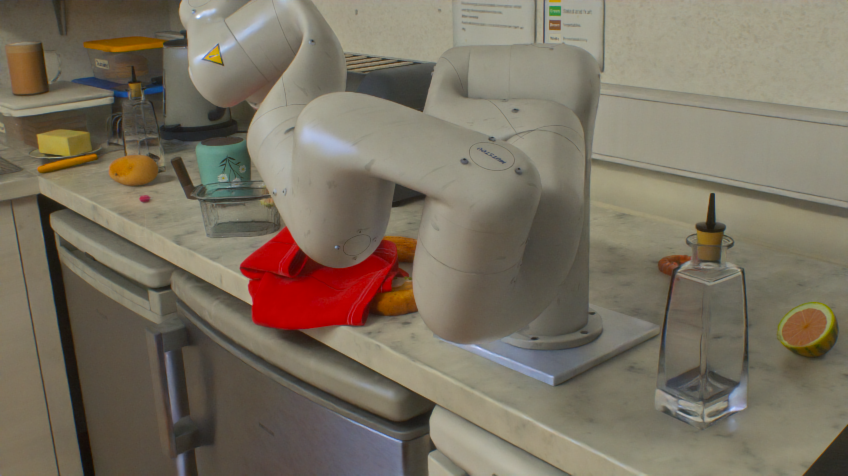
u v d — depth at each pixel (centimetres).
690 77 138.6
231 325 132.4
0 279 195.0
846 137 117.4
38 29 244.9
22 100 213.7
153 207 166.9
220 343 138.3
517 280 78.1
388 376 107.7
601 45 149.5
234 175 162.3
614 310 114.4
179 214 161.9
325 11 206.8
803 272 123.9
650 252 133.7
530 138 85.3
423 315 77.6
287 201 77.6
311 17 89.4
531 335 103.4
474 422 97.0
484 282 73.1
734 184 131.1
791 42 125.3
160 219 159.5
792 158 123.7
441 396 100.5
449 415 102.3
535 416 90.5
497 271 72.8
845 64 120.4
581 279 102.7
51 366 205.9
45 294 201.7
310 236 76.2
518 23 162.2
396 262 124.2
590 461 84.9
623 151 145.1
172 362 163.9
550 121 87.2
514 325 78.2
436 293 74.7
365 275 119.9
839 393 92.4
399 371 105.7
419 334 109.9
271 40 92.7
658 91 141.5
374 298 116.1
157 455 175.7
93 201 172.4
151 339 149.0
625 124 143.7
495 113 88.3
